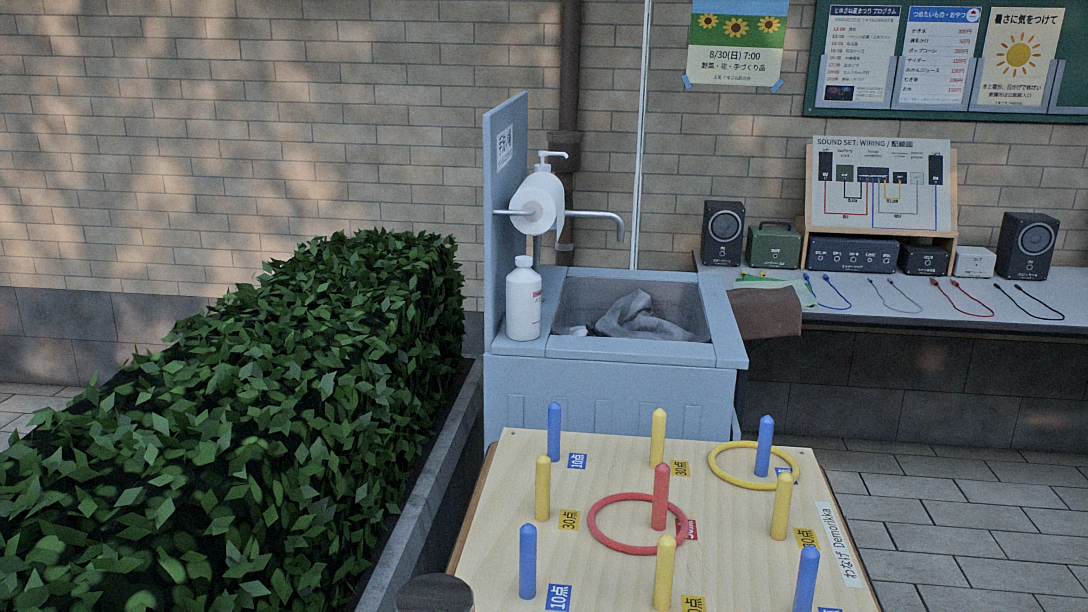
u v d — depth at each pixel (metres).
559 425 1.317
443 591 0.666
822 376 2.905
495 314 1.578
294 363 1.308
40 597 0.820
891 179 2.533
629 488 1.266
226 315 1.588
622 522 1.179
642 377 1.523
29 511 0.962
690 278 1.960
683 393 1.524
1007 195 2.629
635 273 1.992
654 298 1.957
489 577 1.058
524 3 2.601
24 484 1.028
